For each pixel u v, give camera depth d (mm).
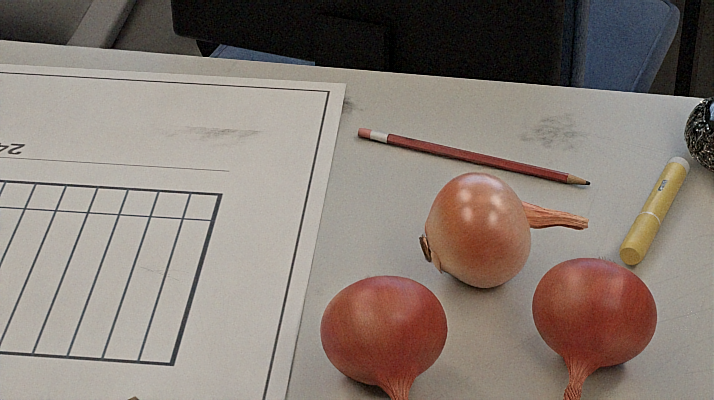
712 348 1137
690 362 1125
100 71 1412
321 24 1746
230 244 1223
